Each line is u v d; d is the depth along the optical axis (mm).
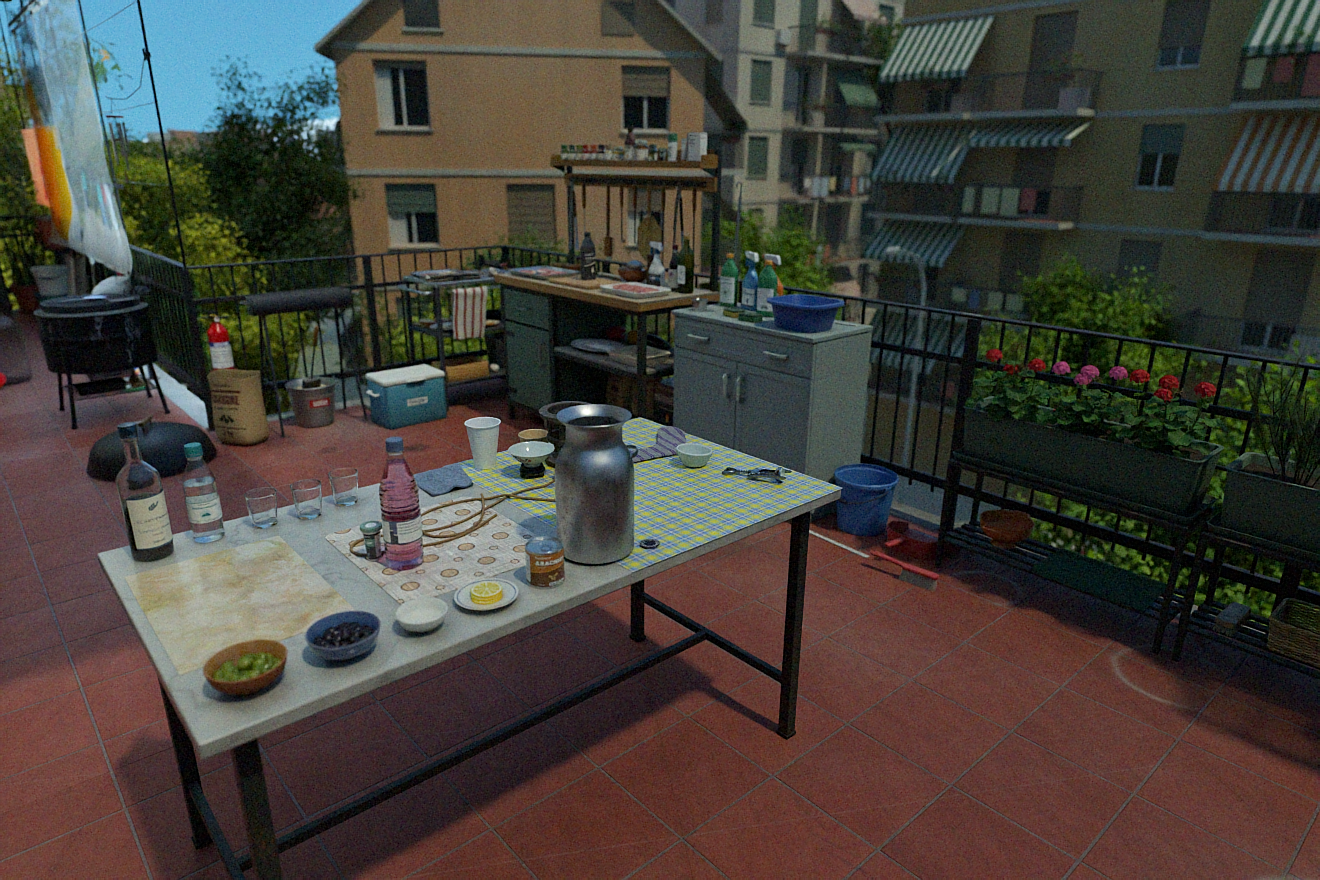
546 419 2189
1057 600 3100
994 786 2175
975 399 3093
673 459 2309
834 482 3780
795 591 2197
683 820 2056
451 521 1902
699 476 2186
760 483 2142
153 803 2097
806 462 3599
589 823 2044
